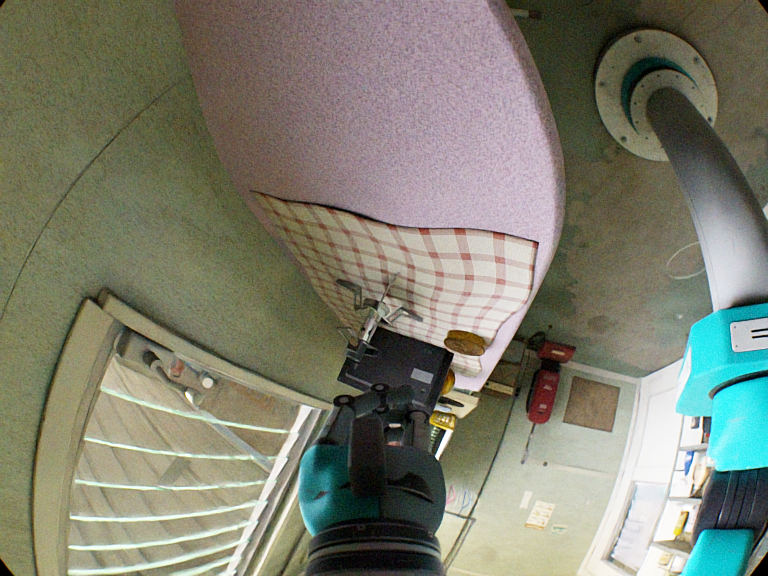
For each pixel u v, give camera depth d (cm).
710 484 10.9
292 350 62.9
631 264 111.0
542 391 212.0
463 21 9.4
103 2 8.1
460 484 206.5
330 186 25.7
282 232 38.3
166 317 32.0
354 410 17.7
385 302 45.3
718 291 21.8
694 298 96.7
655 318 129.5
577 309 166.3
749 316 13.0
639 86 42.2
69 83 10.6
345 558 6.9
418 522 9.4
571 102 69.1
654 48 33.3
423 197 22.2
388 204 24.8
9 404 8.9
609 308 148.0
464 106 13.9
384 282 39.0
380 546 7.4
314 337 70.5
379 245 31.2
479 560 160.7
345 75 14.7
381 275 37.5
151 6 13.6
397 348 55.5
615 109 58.3
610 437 187.8
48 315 15.5
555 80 65.6
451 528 185.1
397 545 7.5
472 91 12.8
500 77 11.4
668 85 35.4
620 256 111.7
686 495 69.3
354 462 9.4
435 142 17.1
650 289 115.0
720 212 21.8
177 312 33.6
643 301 125.3
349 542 7.7
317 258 41.4
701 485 61.0
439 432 236.0
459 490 203.6
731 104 25.8
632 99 46.7
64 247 16.6
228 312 43.1
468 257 26.4
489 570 152.1
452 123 15.3
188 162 29.3
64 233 16.3
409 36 11.2
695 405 23.9
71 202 16.3
